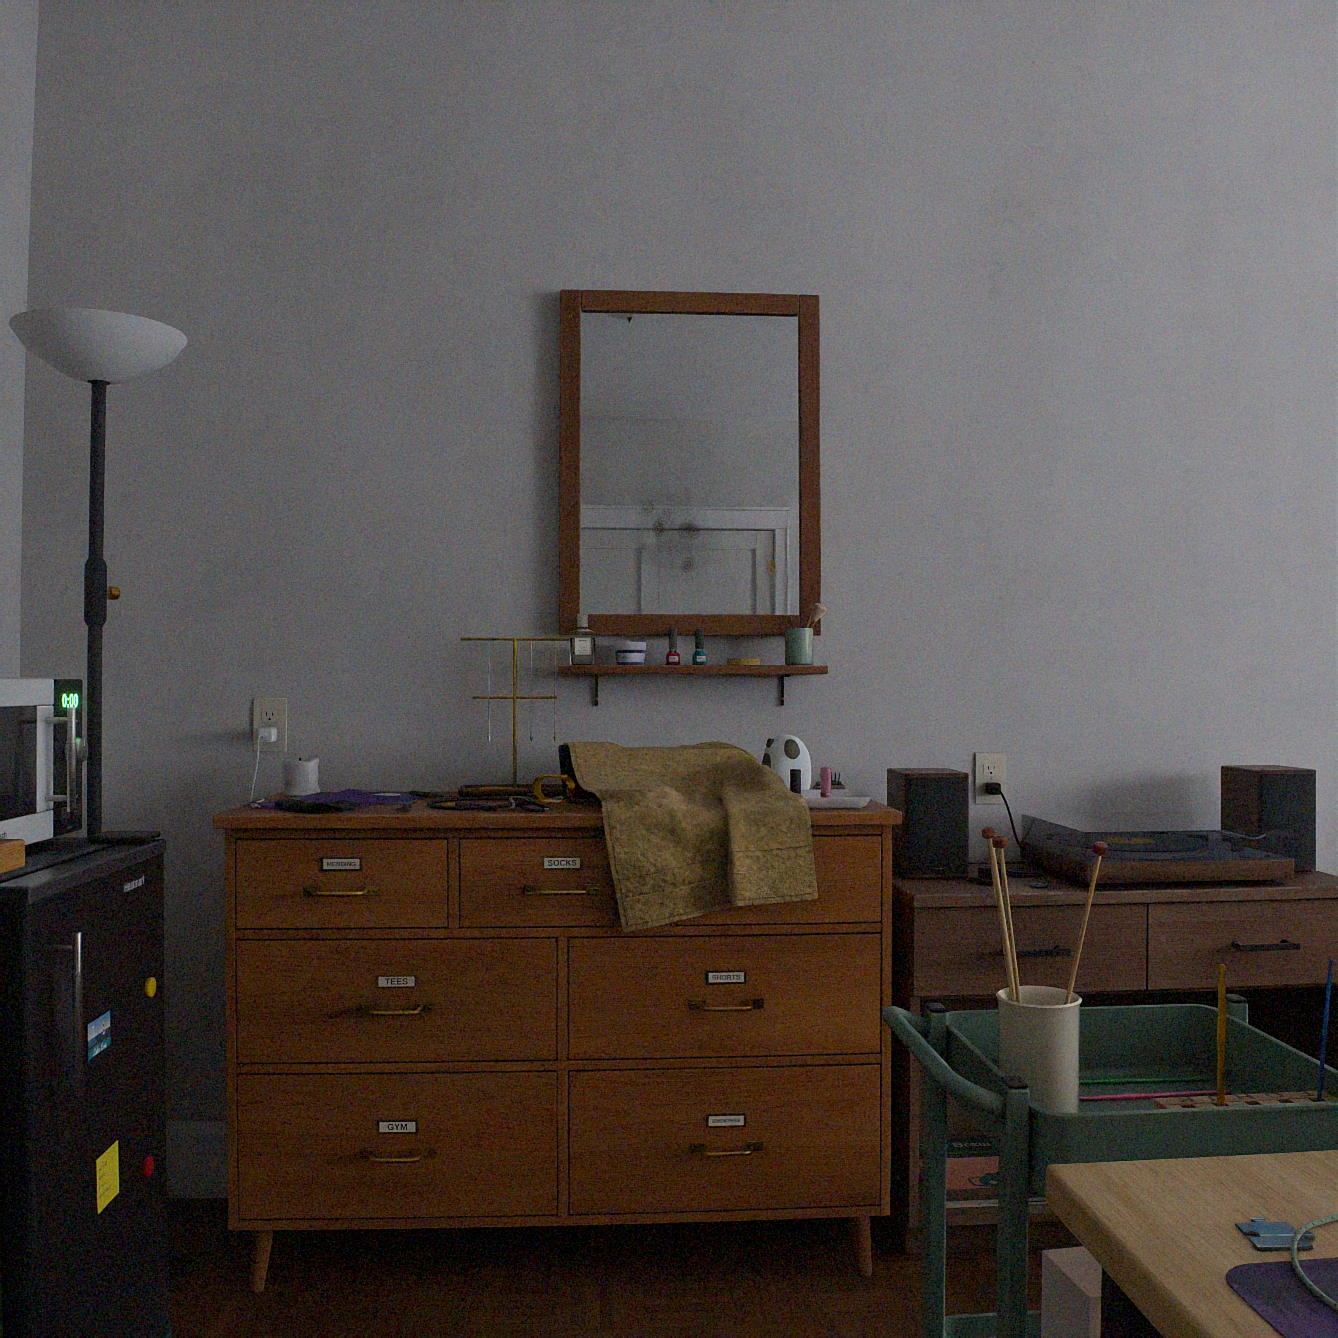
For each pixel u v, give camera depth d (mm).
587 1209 2088
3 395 2406
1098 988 2215
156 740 2504
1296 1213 753
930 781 2356
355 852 2072
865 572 2608
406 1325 1984
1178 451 2659
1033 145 2649
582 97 2585
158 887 1864
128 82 2522
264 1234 2077
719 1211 2105
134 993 1760
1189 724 2650
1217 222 2675
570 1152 2088
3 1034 1425
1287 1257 693
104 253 2513
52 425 2501
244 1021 2055
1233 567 2663
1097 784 2634
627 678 2571
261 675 2521
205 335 2525
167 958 2498
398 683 2539
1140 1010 1186
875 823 2114
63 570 2497
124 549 2506
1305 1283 655
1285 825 2402
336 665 2531
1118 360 2654
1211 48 2682
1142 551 2650
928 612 2616
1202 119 2677
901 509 2616
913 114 2633
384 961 2073
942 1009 1130
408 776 2537
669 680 2577
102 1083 1637
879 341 2619
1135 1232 732
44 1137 1456
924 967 2195
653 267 2589
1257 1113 897
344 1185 2061
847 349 2614
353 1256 2230
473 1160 2077
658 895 2079
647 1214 2096
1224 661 2658
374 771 2533
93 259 2512
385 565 2541
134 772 2500
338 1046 2065
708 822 2088
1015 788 2622
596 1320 2006
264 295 2534
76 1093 1467
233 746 2515
